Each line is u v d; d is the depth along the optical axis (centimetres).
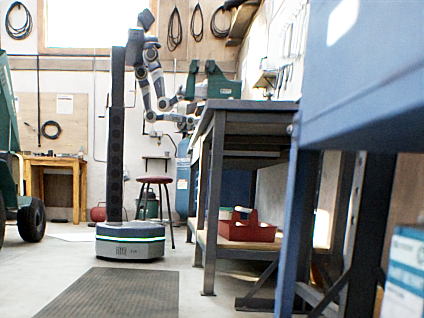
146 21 262.5
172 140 578.2
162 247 290.5
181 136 587.4
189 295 196.6
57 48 573.9
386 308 77.5
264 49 391.5
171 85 574.8
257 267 279.0
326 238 218.5
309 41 76.9
